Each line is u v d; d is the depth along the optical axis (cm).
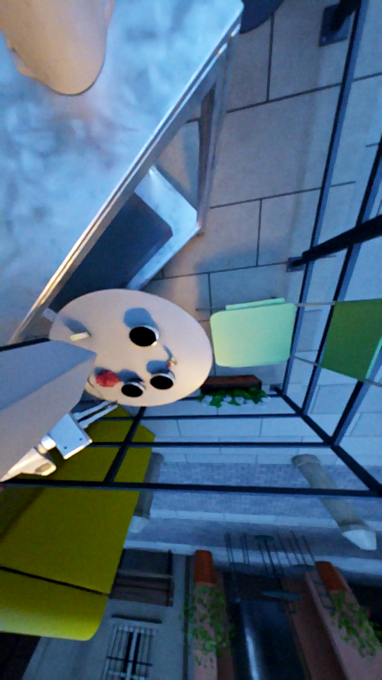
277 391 138.4
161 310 49.0
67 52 23.9
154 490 73.3
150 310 49.3
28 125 30.1
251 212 88.7
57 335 56.1
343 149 75.4
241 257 99.3
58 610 72.8
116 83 27.1
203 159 46.4
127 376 62.7
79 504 99.5
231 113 72.8
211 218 91.3
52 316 113.1
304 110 70.8
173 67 25.9
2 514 87.0
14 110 29.4
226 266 102.2
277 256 97.6
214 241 96.4
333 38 61.9
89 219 36.4
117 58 25.9
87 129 29.8
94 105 28.4
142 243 79.9
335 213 86.3
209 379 139.5
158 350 56.0
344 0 55.2
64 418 35.1
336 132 64.2
